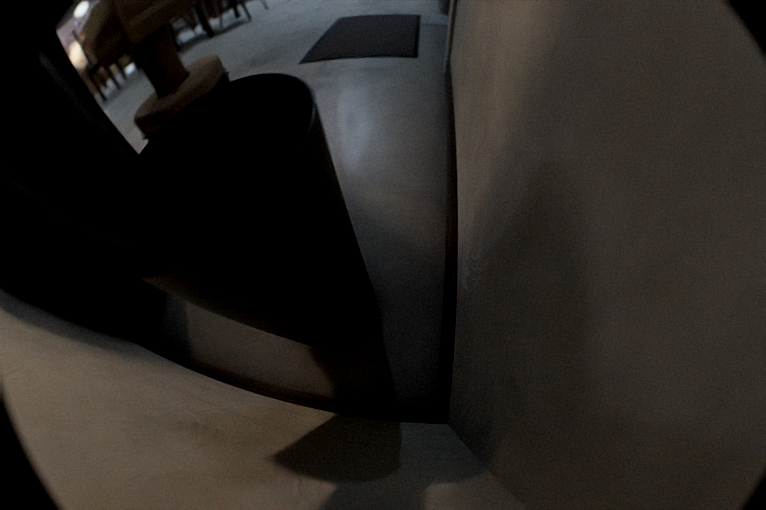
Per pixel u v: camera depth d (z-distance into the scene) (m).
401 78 0.925
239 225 0.119
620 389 0.078
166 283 0.117
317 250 0.205
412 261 0.628
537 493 0.110
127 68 2.442
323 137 0.173
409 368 0.540
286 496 0.116
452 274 0.540
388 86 0.899
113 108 1.343
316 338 0.371
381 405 0.510
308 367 0.537
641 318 0.075
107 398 0.115
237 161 0.271
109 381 0.151
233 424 0.226
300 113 0.212
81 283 0.290
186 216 0.126
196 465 0.109
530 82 0.183
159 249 0.107
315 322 0.300
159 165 0.180
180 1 0.329
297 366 0.537
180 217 0.117
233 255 0.130
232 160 0.265
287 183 0.135
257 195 0.338
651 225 0.073
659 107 0.056
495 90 0.294
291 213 0.152
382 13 1.350
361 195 0.696
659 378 0.058
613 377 0.085
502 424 0.199
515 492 0.136
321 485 0.146
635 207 0.082
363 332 0.534
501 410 0.209
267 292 0.183
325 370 0.536
